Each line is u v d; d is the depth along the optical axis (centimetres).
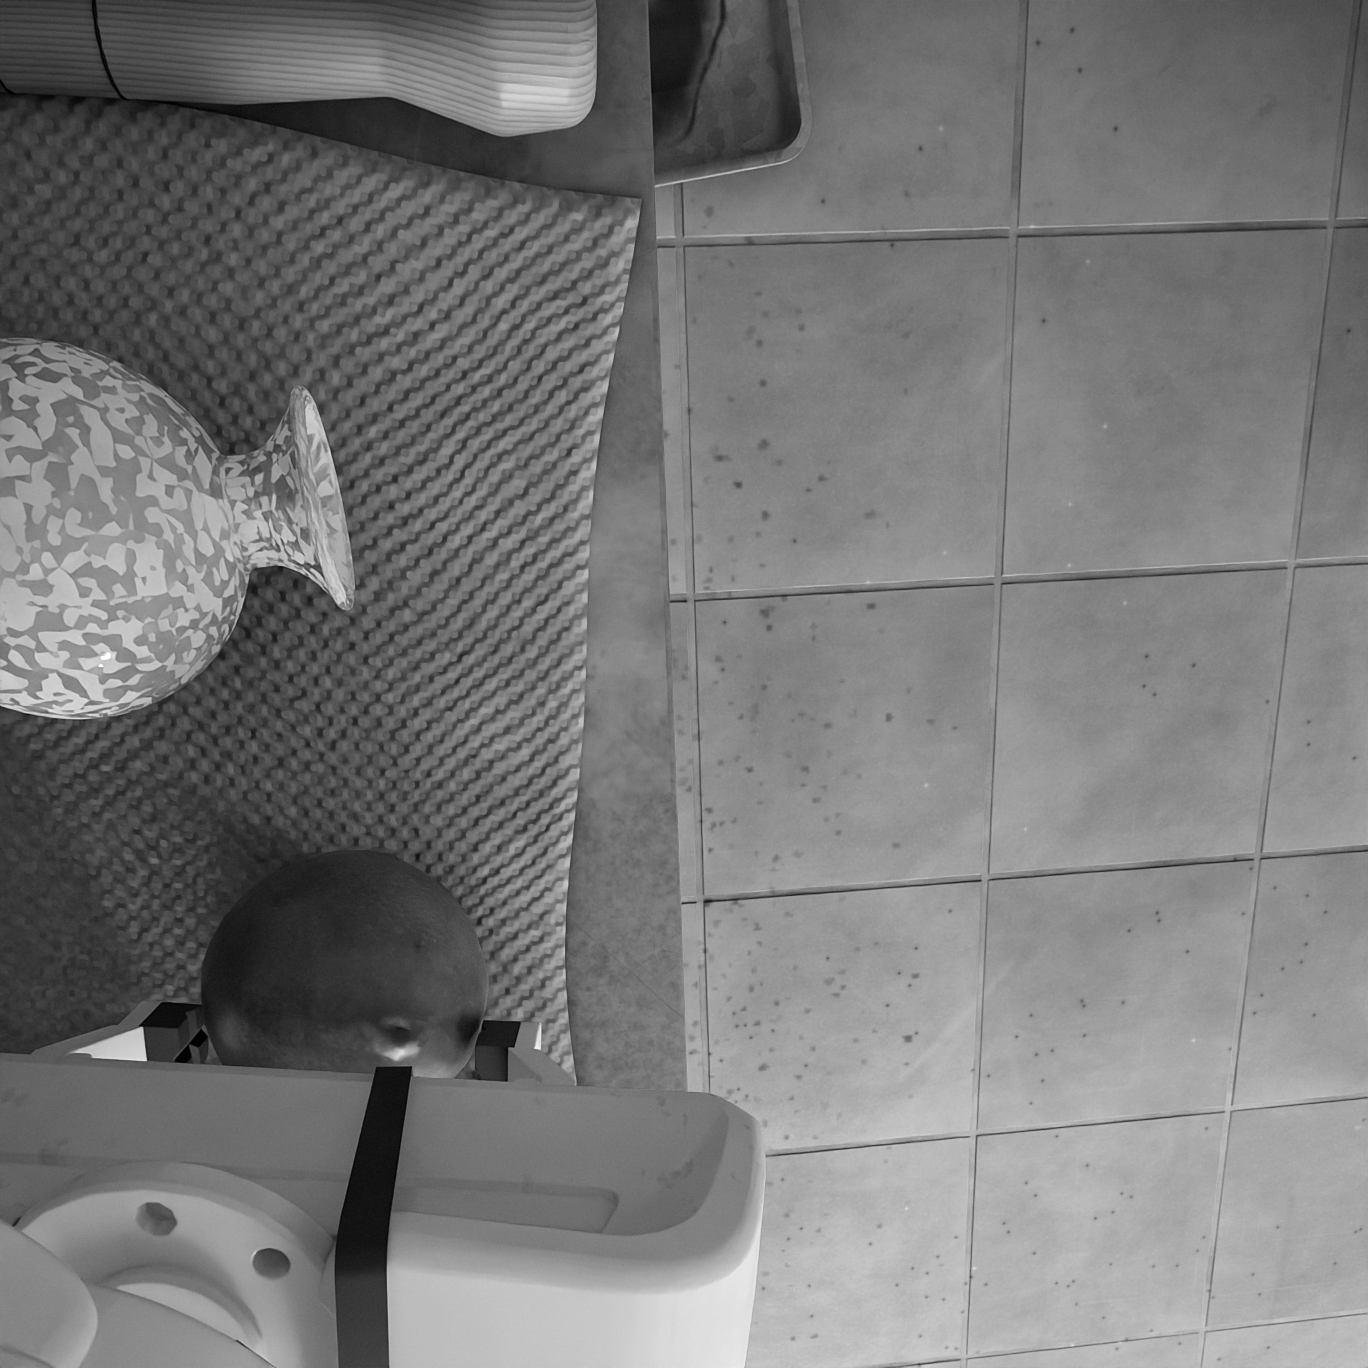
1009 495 114.8
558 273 28.1
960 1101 134.2
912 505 114.1
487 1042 27.1
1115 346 111.8
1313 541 119.4
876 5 101.5
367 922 25.9
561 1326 17.1
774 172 104.4
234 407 28.2
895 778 122.1
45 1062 23.4
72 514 21.6
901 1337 143.1
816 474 112.4
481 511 29.5
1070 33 103.6
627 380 29.1
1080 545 117.0
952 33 102.7
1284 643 122.4
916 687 119.5
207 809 30.9
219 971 26.4
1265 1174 141.7
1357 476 117.9
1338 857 130.2
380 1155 19.5
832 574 115.3
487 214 27.6
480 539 29.7
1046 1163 137.9
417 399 28.6
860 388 110.5
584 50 24.5
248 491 24.1
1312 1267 146.5
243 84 25.0
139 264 27.1
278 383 28.2
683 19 99.8
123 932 31.7
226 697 30.2
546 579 30.2
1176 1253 143.7
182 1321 13.6
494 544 29.8
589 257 28.1
